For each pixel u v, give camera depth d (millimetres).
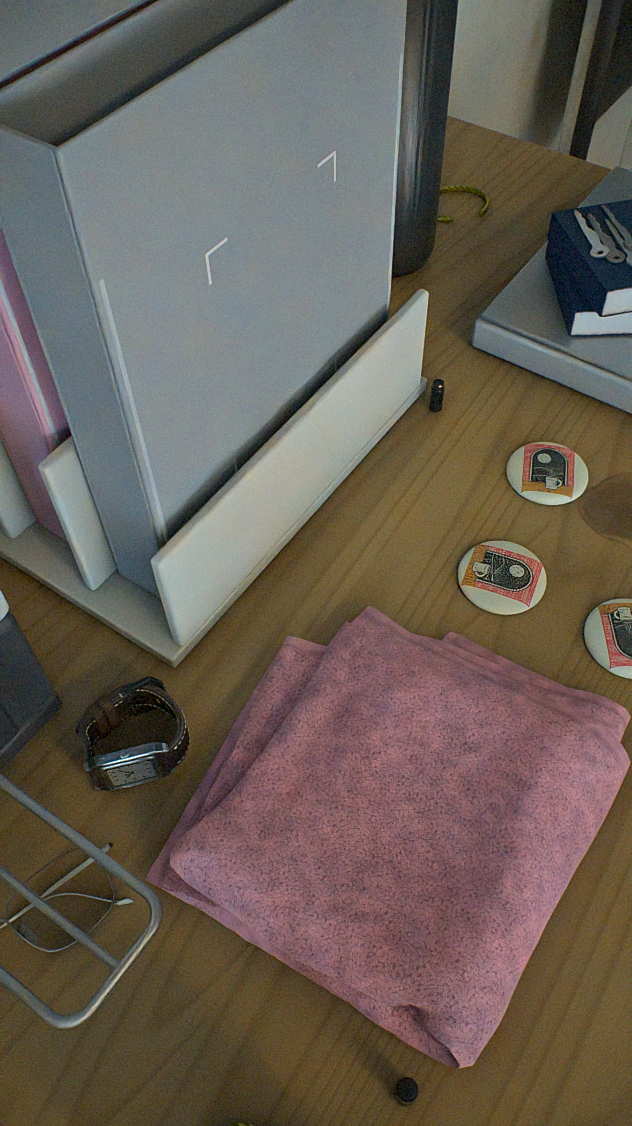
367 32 443
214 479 522
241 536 543
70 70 366
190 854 450
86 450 479
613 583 590
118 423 436
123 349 400
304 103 427
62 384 443
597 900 472
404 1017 430
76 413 456
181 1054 432
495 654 555
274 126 416
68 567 584
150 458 457
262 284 469
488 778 477
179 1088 424
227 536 527
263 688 526
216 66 366
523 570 587
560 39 1312
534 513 625
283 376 534
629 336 679
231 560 547
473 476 645
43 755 523
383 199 536
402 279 778
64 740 528
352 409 594
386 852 456
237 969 454
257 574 589
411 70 635
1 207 366
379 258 567
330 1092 422
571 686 546
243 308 465
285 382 539
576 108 1324
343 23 424
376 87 473
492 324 697
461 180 866
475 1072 427
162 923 468
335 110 451
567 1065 428
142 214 370
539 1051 432
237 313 462
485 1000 410
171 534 510
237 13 430
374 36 450
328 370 580
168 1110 419
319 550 608
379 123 492
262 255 457
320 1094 422
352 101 460
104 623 569
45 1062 431
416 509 628
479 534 615
